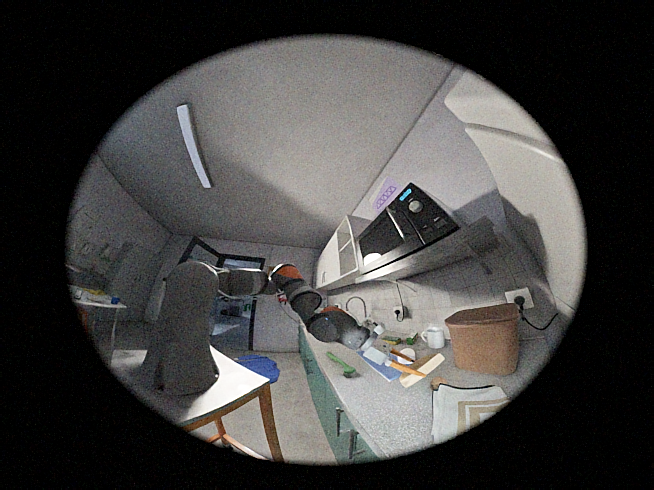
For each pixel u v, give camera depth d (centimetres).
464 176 31.4
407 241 33.8
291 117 50.5
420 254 28.4
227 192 118.8
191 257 170.4
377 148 78.6
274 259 243.2
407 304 61.5
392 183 88.8
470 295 29.0
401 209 37.0
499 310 11.3
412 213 32.1
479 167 22.3
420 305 52.5
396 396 9.1
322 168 104.2
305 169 104.6
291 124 56.9
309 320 30.6
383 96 28.8
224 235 217.2
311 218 184.7
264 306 183.3
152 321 72.6
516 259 14.1
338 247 120.1
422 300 52.4
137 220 79.6
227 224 183.0
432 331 34.3
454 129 22.7
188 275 19.1
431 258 32.3
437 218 23.7
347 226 122.7
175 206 114.3
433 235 24.9
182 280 17.4
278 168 100.2
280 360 111.8
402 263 34.4
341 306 155.7
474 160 23.0
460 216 38.2
